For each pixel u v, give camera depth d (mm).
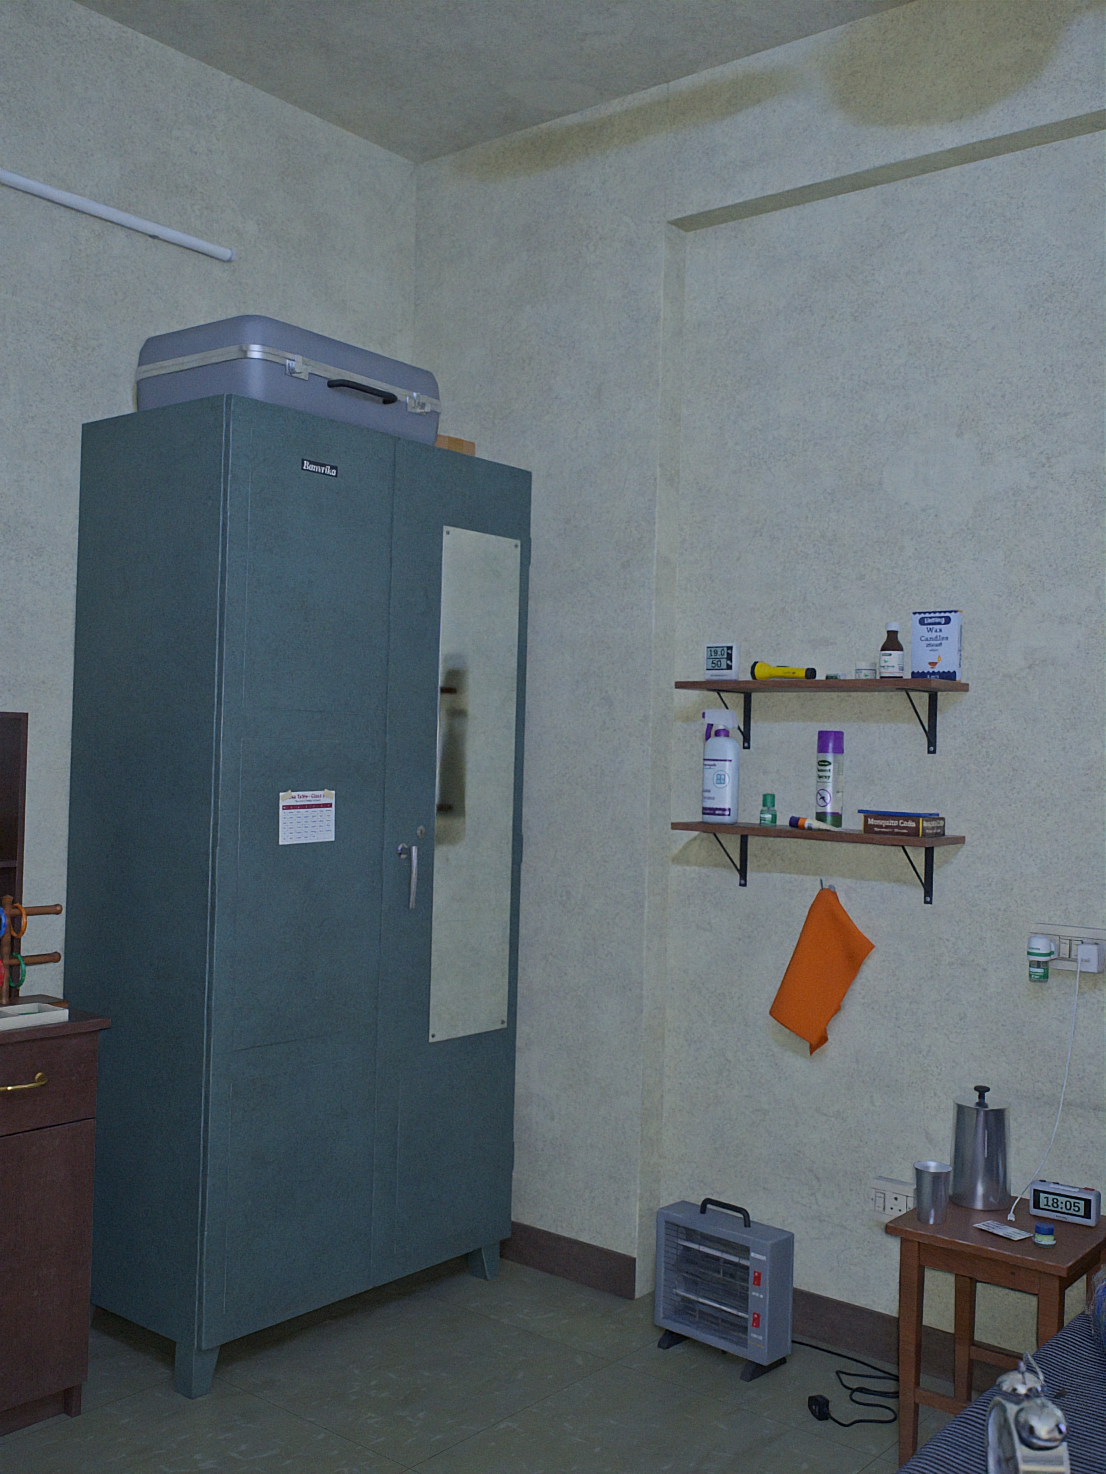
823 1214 3206
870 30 3113
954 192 3080
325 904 3031
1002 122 2920
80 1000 3094
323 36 3275
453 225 3883
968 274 3055
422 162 3964
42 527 3108
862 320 3208
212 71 3440
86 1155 2728
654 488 3439
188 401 2915
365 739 3117
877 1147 3129
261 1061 2906
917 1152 3071
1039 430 2948
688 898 3456
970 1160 2717
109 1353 3028
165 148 3339
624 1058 3447
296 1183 2979
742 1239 3018
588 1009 3520
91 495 3123
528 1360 3051
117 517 3059
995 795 2985
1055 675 2913
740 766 3375
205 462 2874
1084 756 2872
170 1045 2891
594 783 3528
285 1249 2959
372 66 3413
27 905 3092
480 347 3808
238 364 2954
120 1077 2995
